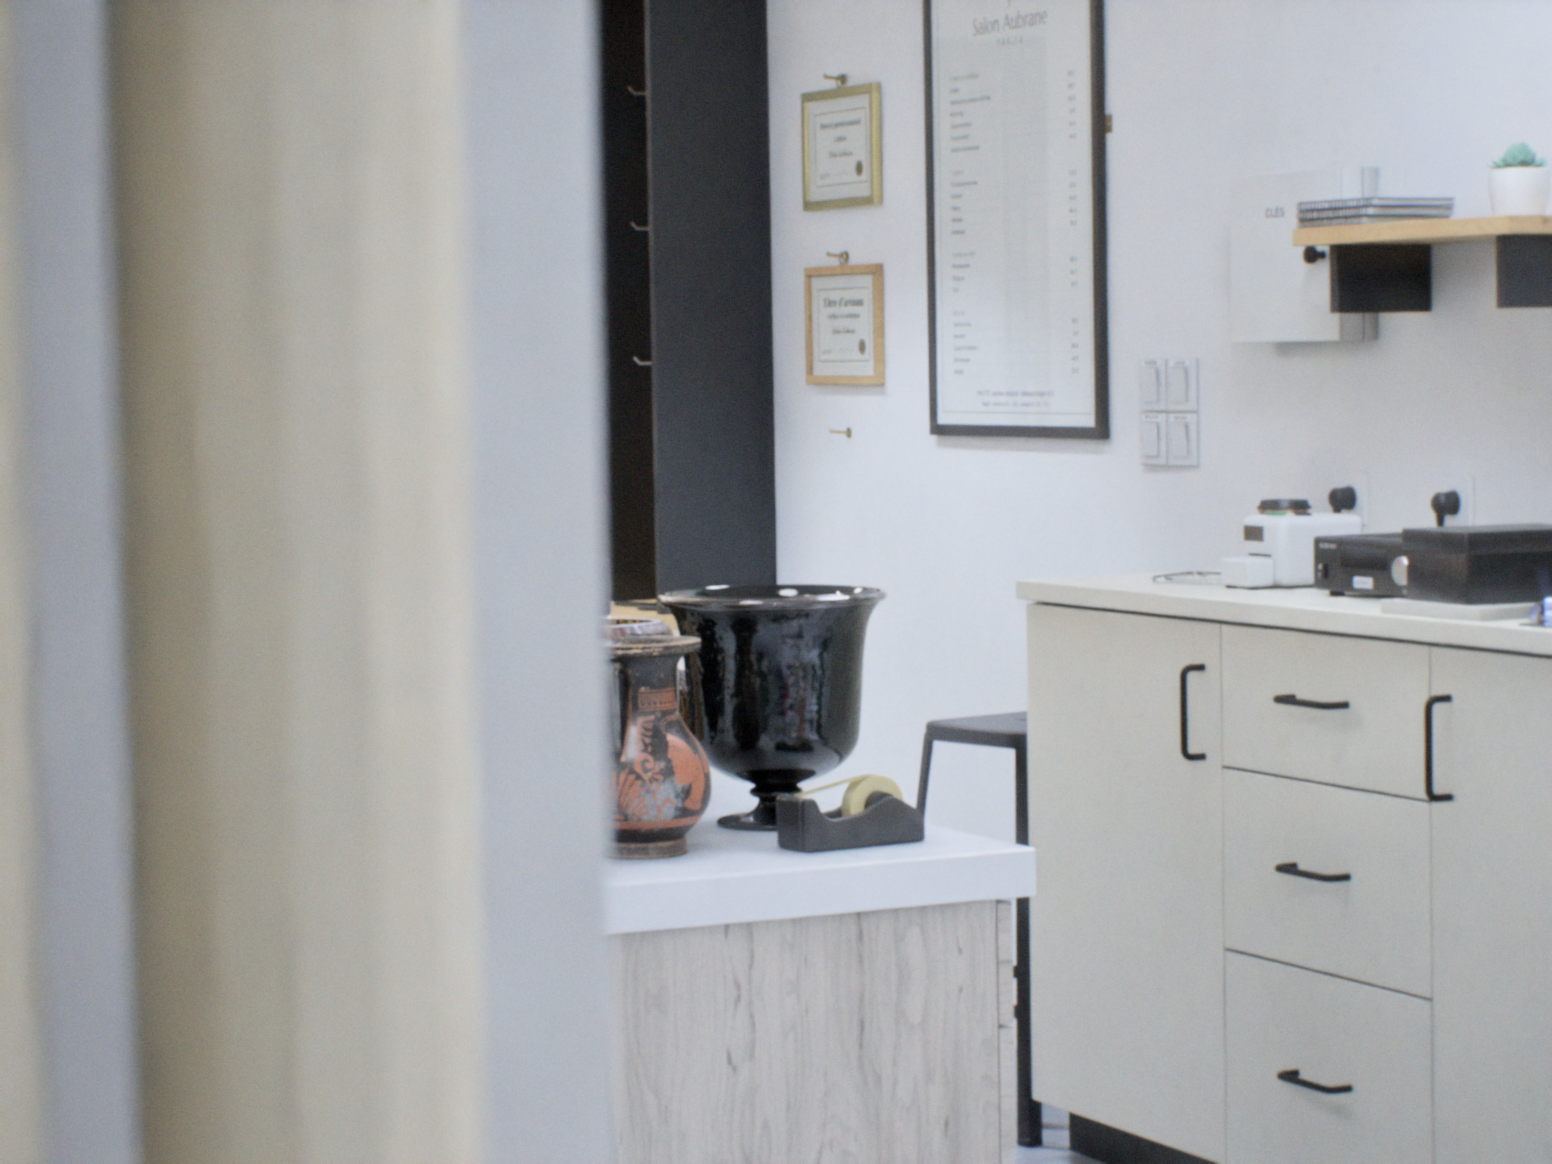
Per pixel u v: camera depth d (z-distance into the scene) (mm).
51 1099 420
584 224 443
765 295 7515
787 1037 3751
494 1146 444
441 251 344
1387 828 4949
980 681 6812
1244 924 5274
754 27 7475
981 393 6740
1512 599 4819
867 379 7127
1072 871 5703
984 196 6698
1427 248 5504
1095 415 6367
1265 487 5938
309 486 337
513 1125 445
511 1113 445
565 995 447
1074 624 5665
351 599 339
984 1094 3854
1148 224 6221
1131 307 6281
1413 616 4874
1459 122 5436
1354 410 5707
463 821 350
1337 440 5752
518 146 439
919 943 3812
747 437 7513
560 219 442
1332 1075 5091
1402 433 5597
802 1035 3759
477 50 436
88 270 417
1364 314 5630
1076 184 6406
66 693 419
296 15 335
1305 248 5628
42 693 418
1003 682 6735
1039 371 6548
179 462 342
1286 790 5163
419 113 341
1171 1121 5475
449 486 346
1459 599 4811
